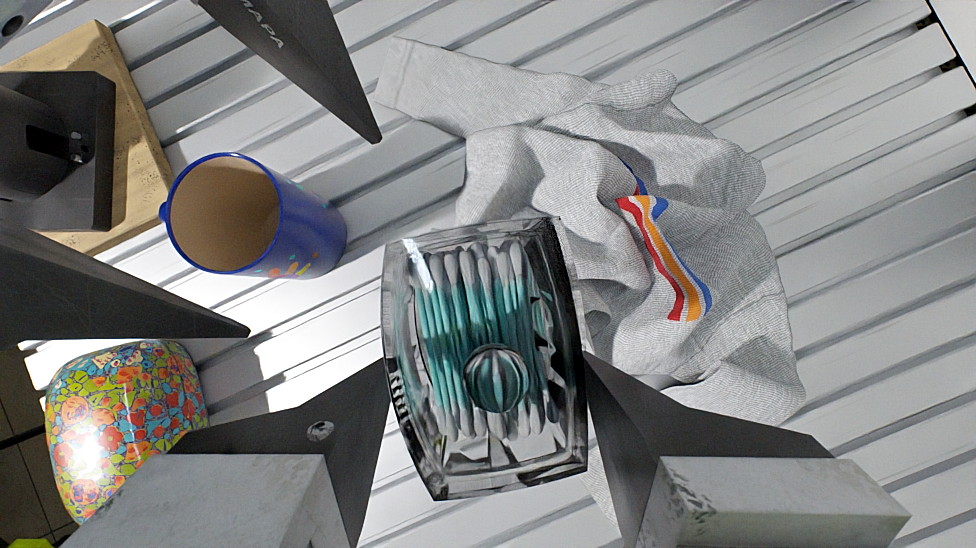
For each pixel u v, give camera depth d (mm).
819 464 70
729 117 323
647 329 273
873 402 297
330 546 78
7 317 73
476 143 297
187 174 236
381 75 328
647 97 291
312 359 340
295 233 245
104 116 321
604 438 106
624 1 320
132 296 87
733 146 270
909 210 300
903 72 303
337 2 337
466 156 313
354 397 100
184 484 69
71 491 268
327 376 326
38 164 298
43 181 307
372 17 334
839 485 66
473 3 328
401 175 340
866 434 307
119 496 68
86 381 273
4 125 274
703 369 303
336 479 81
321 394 102
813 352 304
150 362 291
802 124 307
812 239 315
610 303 302
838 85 306
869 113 304
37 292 75
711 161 278
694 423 84
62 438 269
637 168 307
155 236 341
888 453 295
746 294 303
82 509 269
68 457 268
